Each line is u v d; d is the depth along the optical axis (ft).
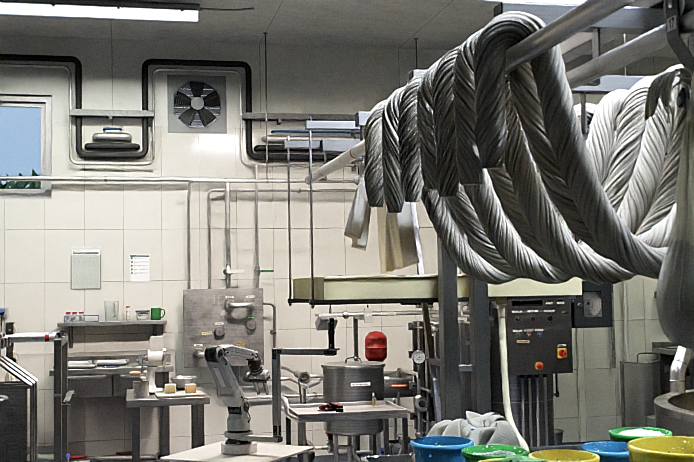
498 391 23.589
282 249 26.337
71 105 25.238
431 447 9.626
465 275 12.407
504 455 9.229
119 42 25.760
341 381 22.129
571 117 6.743
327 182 25.493
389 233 13.598
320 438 26.257
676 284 5.854
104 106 25.586
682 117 7.943
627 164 8.853
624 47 6.690
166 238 25.720
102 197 25.443
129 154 25.408
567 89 6.774
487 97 6.634
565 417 27.727
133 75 25.786
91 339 25.184
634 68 28.791
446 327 11.991
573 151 6.727
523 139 7.625
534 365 23.004
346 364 22.442
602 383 28.017
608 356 28.103
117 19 23.903
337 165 12.384
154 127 25.628
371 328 26.717
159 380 23.906
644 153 8.382
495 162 6.638
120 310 25.374
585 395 27.789
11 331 18.965
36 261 25.015
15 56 24.959
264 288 26.177
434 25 24.963
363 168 13.593
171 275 25.692
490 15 24.123
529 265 8.623
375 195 9.726
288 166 14.235
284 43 26.544
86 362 24.811
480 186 8.568
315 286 12.581
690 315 5.774
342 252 26.671
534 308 23.085
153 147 25.583
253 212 26.232
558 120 6.731
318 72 26.821
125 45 25.787
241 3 22.728
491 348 23.716
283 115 26.177
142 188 25.667
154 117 25.647
